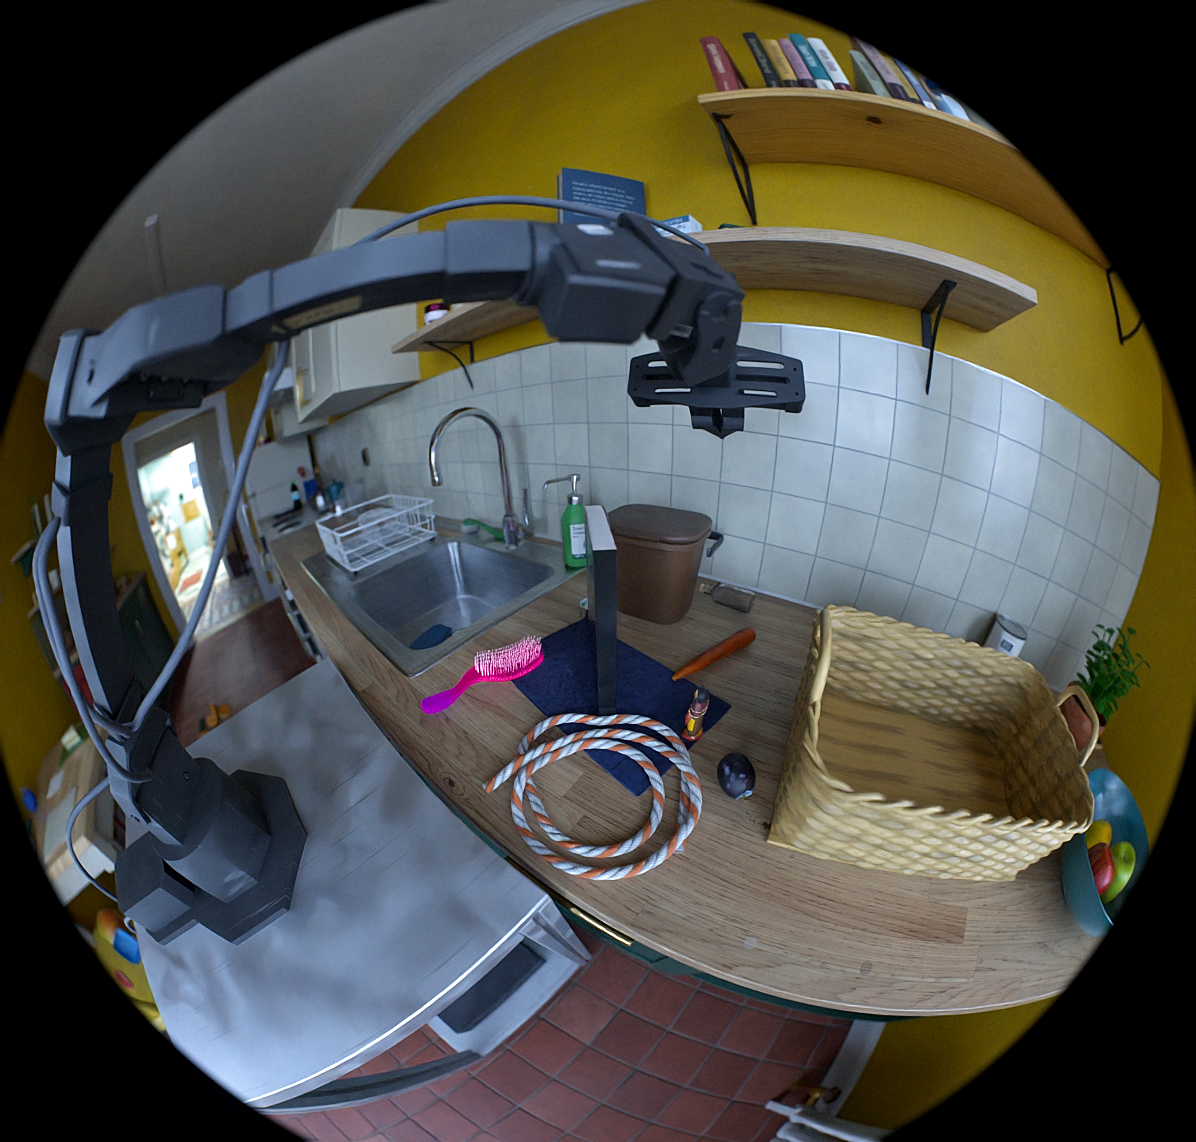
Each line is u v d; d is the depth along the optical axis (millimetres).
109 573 69
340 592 714
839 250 208
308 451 2068
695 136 251
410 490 1300
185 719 1194
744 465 573
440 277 97
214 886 102
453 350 856
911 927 125
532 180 455
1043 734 149
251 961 76
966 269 107
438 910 182
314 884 171
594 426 715
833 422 445
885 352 335
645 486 711
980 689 267
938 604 433
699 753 354
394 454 1275
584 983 590
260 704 349
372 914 165
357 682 455
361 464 1537
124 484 977
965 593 390
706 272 129
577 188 341
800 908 186
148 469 3012
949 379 282
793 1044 286
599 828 285
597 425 710
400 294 102
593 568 308
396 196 641
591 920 257
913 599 464
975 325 198
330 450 1809
